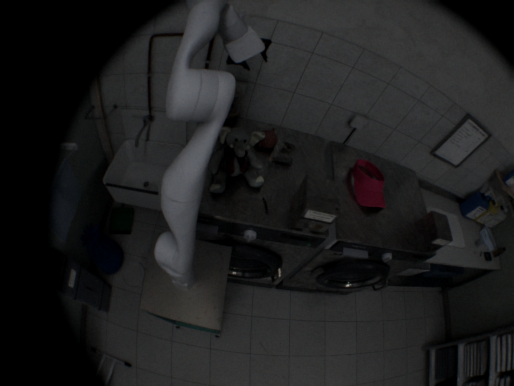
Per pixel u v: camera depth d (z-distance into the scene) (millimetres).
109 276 1374
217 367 1436
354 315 2016
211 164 867
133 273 1486
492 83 812
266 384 1497
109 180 1092
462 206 1785
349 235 1031
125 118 1040
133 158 1339
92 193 1225
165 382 1209
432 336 2193
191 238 515
